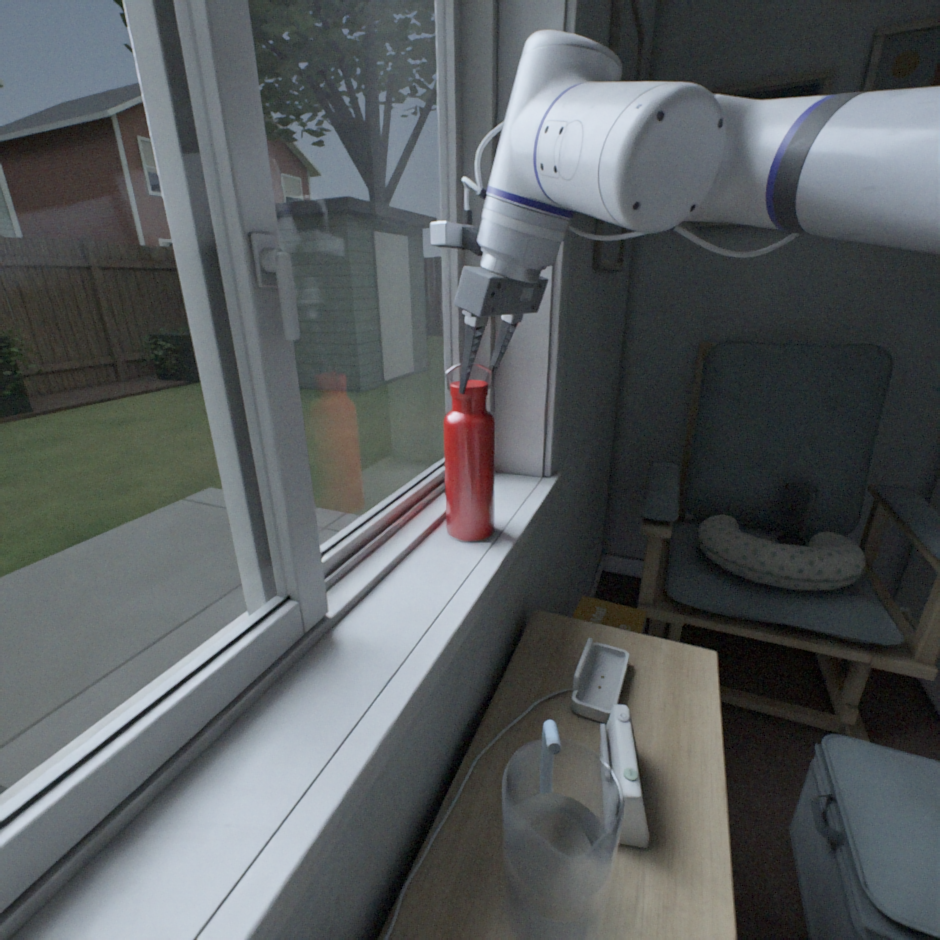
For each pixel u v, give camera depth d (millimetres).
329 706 449
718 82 1589
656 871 536
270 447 447
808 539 1604
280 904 313
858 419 1499
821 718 1472
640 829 546
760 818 1242
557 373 899
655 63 1635
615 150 373
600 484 1897
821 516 1567
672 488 1520
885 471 1760
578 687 747
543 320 865
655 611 1453
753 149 420
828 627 1275
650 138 361
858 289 1623
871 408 1485
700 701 751
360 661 502
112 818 345
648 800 610
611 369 1744
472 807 606
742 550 1363
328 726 429
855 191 358
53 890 312
